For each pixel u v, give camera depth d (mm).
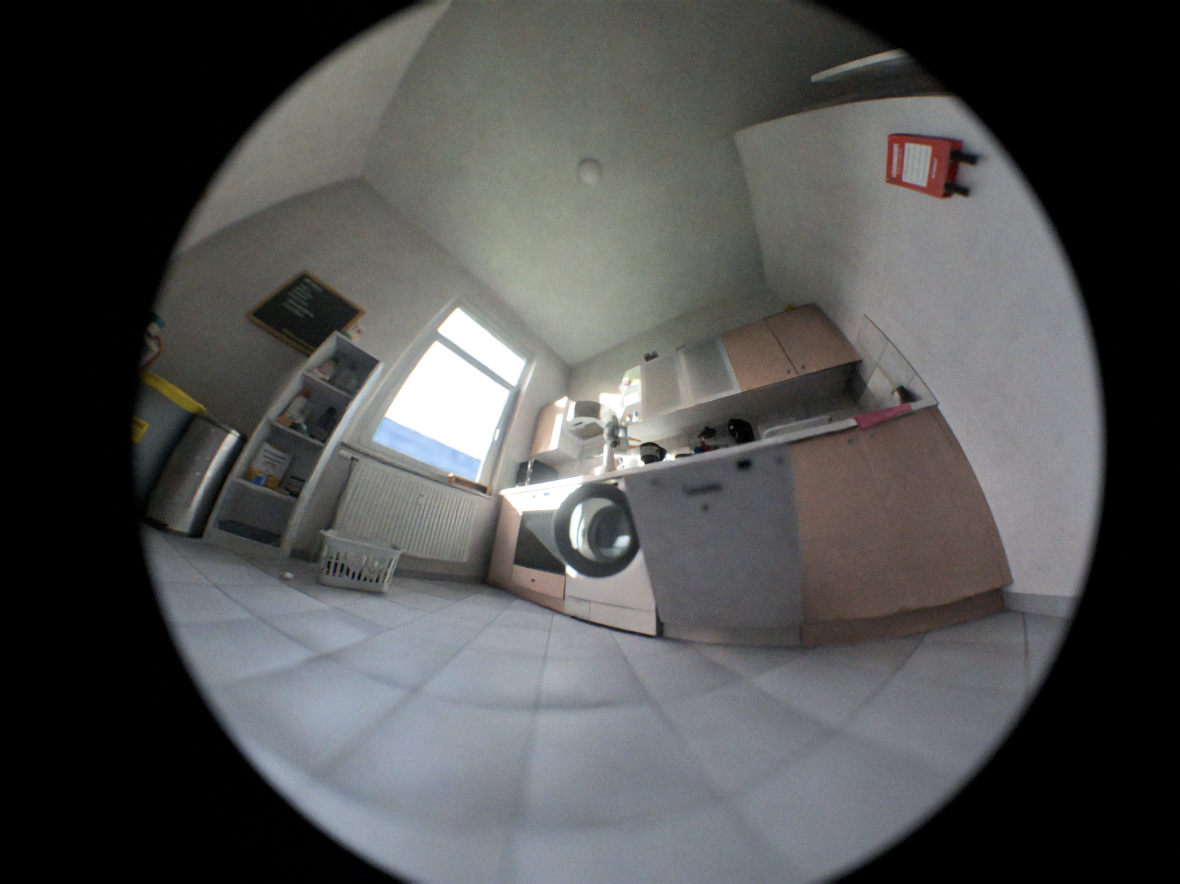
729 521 674
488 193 1364
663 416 1672
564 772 176
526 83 610
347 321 1007
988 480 289
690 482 724
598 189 1440
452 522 1490
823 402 1310
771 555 612
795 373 1191
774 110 661
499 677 423
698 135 972
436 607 812
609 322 2842
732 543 674
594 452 2405
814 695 289
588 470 2337
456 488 1680
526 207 1542
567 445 2391
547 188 1405
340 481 933
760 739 216
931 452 482
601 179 1360
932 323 419
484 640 625
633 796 139
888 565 466
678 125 924
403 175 989
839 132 308
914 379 596
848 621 496
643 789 151
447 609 831
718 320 2256
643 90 706
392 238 1253
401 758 113
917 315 476
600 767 193
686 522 747
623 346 3052
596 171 1083
